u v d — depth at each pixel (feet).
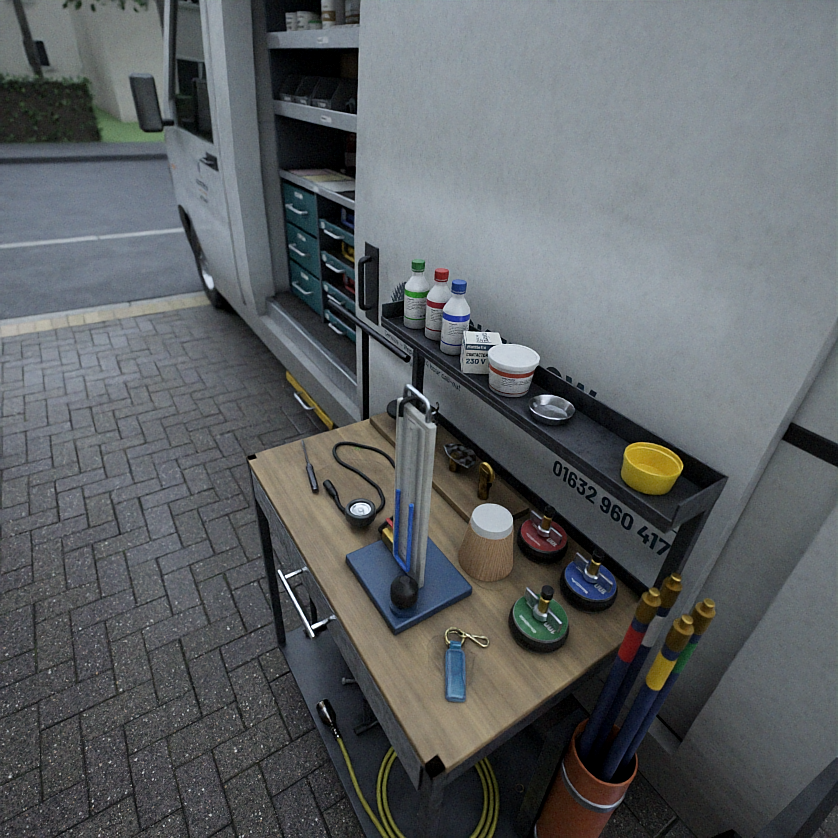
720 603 2.992
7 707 5.093
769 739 2.786
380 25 4.138
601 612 2.958
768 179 2.174
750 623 2.867
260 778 4.674
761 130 2.157
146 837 4.291
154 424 9.113
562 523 3.463
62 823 4.347
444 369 3.479
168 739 4.917
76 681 5.340
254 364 11.090
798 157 2.073
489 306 3.777
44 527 7.036
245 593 6.289
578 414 3.043
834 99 1.931
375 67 4.304
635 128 2.599
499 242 3.545
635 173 2.651
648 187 2.610
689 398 2.652
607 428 2.923
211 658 5.591
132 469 8.092
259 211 8.468
